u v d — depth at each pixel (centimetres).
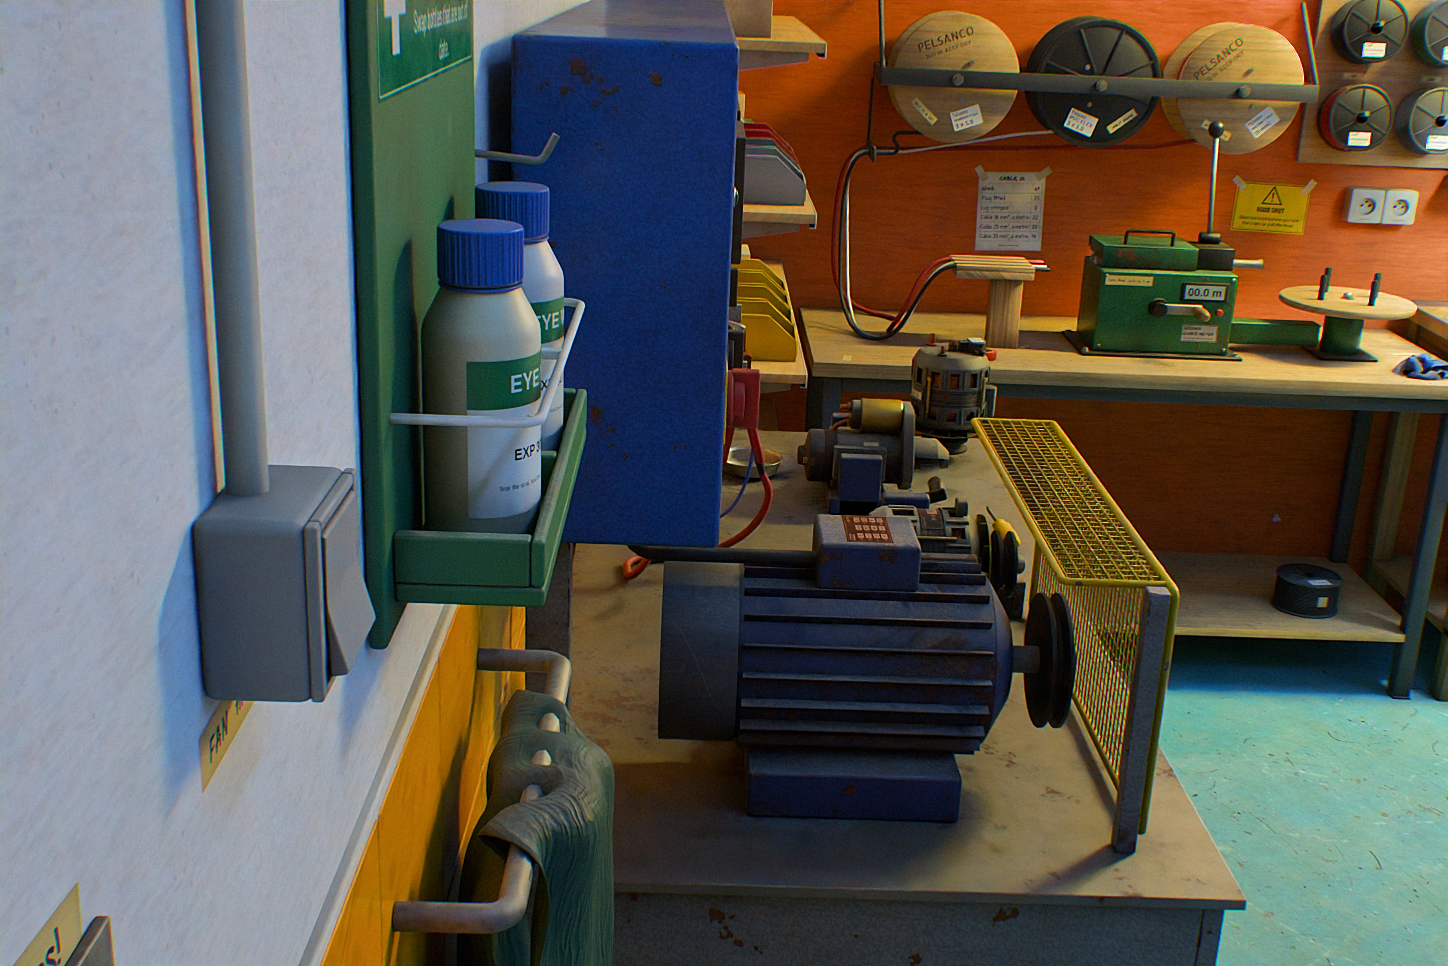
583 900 107.3
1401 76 394.9
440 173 98.7
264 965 67.6
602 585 212.6
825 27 392.3
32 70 41.1
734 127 127.3
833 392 363.9
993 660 154.3
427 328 89.7
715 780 164.1
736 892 146.2
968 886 147.3
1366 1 380.7
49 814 43.9
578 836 104.0
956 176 404.3
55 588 43.8
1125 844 153.7
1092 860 152.5
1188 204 407.2
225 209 54.4
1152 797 164.5
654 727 174.6
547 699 119.2
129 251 48.6
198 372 55.7
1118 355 374.4
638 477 136.4
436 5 94.8
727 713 155.1
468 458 90.5
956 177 404.4
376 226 79.7
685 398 134.2
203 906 58.6
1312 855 319.5
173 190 52.4
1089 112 381.3
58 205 43.1
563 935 107.2
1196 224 408.9
